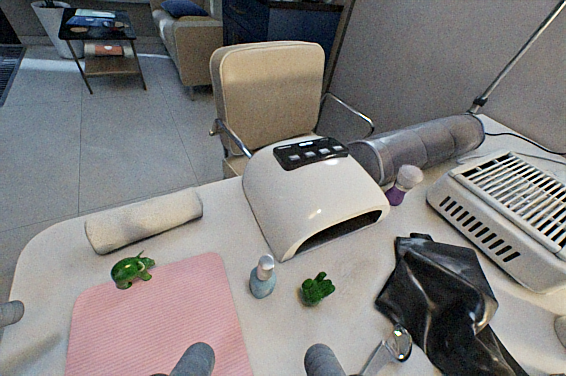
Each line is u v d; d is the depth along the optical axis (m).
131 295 0.283
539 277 0.340
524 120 0.753
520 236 0.350
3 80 1.882
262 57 0.769
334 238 0.373
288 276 0.330
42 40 2.408
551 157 0.680
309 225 0.304
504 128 0.773
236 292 0.305
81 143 1.516
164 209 0.328
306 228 0.304
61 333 0.252
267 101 0.852
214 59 0.722
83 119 1.687
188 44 1.718
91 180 1.325
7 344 0.240
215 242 0.350
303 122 1.029
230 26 1.527
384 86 1.157
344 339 0.285
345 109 1.426
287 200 0.324
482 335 0.298
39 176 1.295
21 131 1.516
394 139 0.485
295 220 0.310
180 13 2.197
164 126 1.761
